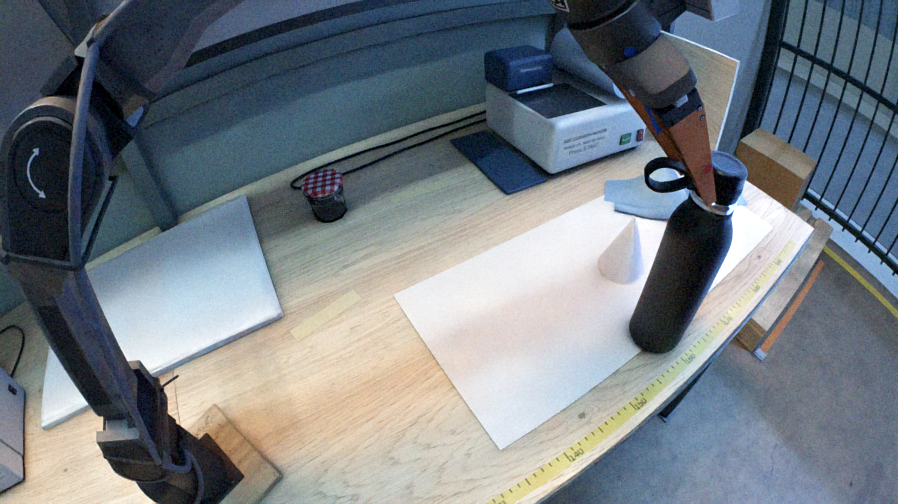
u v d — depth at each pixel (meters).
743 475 0.984
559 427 0.411
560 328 0.505
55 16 0.306
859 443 0.899
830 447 0.942
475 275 0.582
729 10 0.184
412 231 0.663
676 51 0.209
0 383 0.352
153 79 0.134
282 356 0.500
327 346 0.509
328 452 0.404
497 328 0.514
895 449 0.793
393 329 0.525
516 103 0.742
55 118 0.104
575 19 0.219
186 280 0.596
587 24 0.224
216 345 0.506
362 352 0.501
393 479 0.380
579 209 0.675
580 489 1.068
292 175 0.825
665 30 0.905
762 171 1.622
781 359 1.269
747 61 1.668
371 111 0.887
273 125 0.783
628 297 0.531
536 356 0.479
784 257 0.555
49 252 0.129
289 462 0.394
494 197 0.715
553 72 0.849
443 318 0.531
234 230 0.683
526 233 0.640
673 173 0.655
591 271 0.572
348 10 0.717
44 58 0.415
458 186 0.746
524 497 0.358
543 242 0.622
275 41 0.681
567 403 0.429
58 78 0.106
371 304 0.558
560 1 0.212
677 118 0.229
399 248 0.636
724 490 0.966
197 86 0.620
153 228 0.737
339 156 0.864
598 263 0.579
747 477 0.975
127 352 0.488
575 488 1.073
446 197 0.724
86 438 0.385
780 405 1.131
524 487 0.365
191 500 0.325
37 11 0.353
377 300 0.562
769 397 1.166
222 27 0.607
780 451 1.004
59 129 0.107
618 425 0.403
